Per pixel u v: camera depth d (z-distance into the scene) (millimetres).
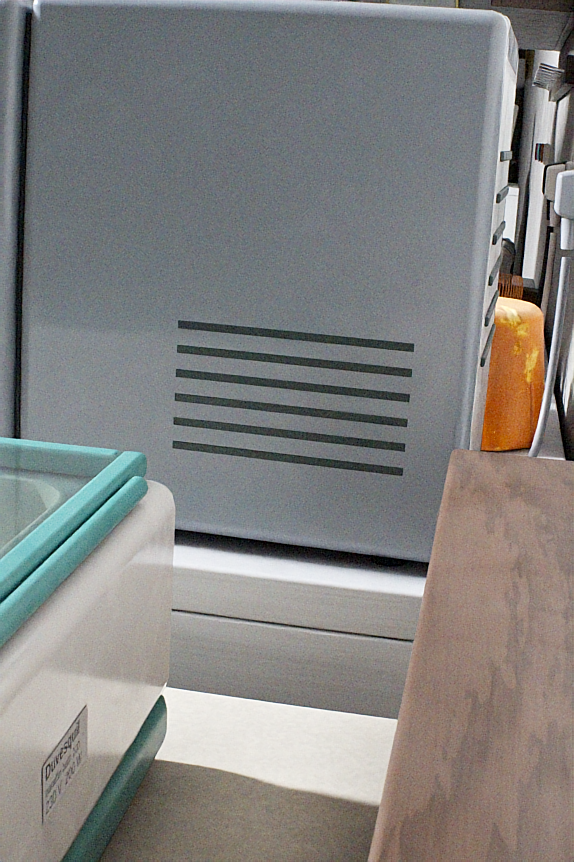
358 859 427
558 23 1396
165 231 584
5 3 574
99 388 610
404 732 261
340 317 575
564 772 247
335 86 551
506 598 342
